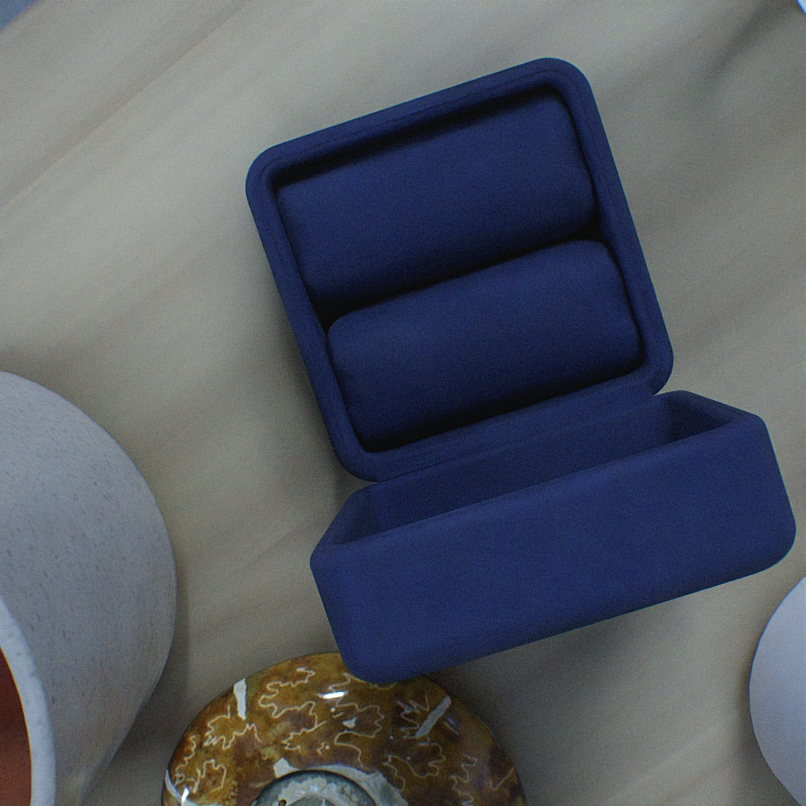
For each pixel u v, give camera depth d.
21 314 0.212
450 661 0.138
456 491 0.189
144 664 0.185
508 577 0.136
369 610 0.137
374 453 0.198
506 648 0.139
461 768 0.203
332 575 0.138
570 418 0.188
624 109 0.204
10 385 0.195
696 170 0.205
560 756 0.221
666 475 0.134
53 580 0.152
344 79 0.205
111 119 0.207
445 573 0.136
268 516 0.216
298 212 0.188
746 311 0.208
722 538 0.134
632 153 0.205
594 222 0.202
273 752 0.203
